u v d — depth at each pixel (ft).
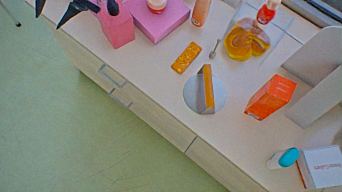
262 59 3.189
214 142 2.838
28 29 5.250
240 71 3.120
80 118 4.793
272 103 2.497
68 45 3.878
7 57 5.046
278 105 2.476
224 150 2.820
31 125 4.699
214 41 3.219
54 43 5.202
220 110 2.953
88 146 4.653
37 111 4.779
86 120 4.789
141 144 4.726
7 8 5.351
